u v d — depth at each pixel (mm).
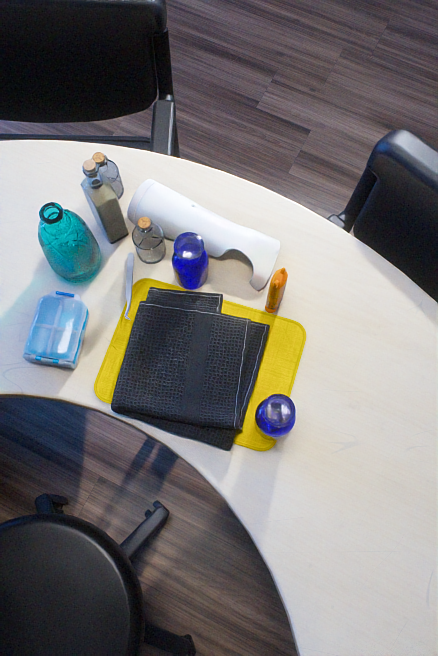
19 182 1029
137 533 1430
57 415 1646
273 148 1911
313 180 1874
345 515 854
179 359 906
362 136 1923
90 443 1621
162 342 915
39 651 1000
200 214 970
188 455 882
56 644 1003
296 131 1931
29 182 1029
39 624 1013
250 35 2054
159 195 982
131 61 1131
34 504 1572
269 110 1957
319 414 900
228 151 1909
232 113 1954
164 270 976
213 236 956
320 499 861
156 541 1541
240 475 872
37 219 1006
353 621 811
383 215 1035
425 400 906
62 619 1015
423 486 866
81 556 1048
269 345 931
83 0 1026
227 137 1925
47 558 1047
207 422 868
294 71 2005
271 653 1459
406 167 928
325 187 1865
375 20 2071
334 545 842
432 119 1942
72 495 1579
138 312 932
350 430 892
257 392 908
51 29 1073
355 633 807
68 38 1089
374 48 2033
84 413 1647
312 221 1002
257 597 1498
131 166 1038
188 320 926
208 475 873
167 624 1481
